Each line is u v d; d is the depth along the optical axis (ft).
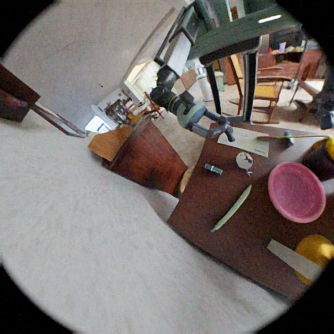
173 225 0.573
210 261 0.271
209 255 0.331
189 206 0.599
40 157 0.213
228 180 0.518
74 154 0.725
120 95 9.376
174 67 0.523
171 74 0.555
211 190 0.565
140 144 1.564
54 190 0.194
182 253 0.321
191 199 0.623
